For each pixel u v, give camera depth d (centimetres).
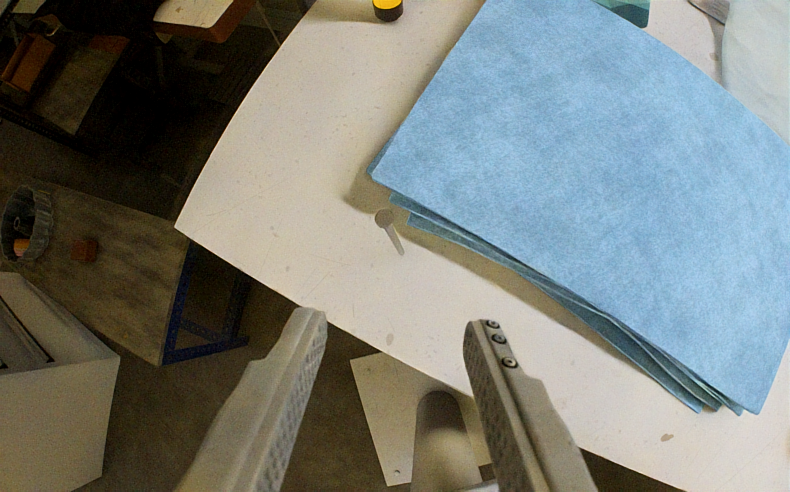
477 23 29.1
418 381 105.2
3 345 78.6
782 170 23.6
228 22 41.7
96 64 79.1
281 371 7.9
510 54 28.5
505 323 32.0
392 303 33.4
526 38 28.4
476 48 28.9
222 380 114.3
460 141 28.3
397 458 103.8
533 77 28.0
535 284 31.5
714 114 25.3
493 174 27.8
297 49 37.2
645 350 28.7
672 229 25.4
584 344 30.8
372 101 35.3
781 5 24.5
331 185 35.0
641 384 29.6
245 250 35.6
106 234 73.5
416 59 35.2
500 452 7.0
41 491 82.4
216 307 116.6
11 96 157.3
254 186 36.1
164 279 69.8
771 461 25.4
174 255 69.9
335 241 34.5
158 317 69.3
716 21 30.7
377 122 35.1
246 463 5.4
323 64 36.5
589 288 26.0
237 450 5.5
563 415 30.5
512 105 28.0
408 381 105.6
